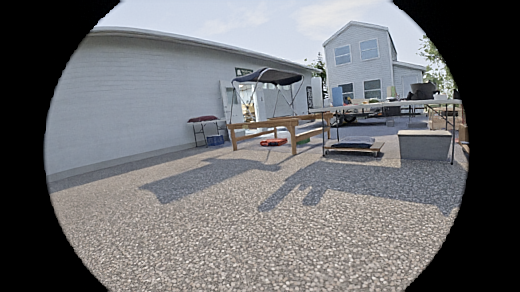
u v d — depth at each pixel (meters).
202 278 0.759
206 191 1.797
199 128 5.273
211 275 0.774
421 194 1.203
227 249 0.945
